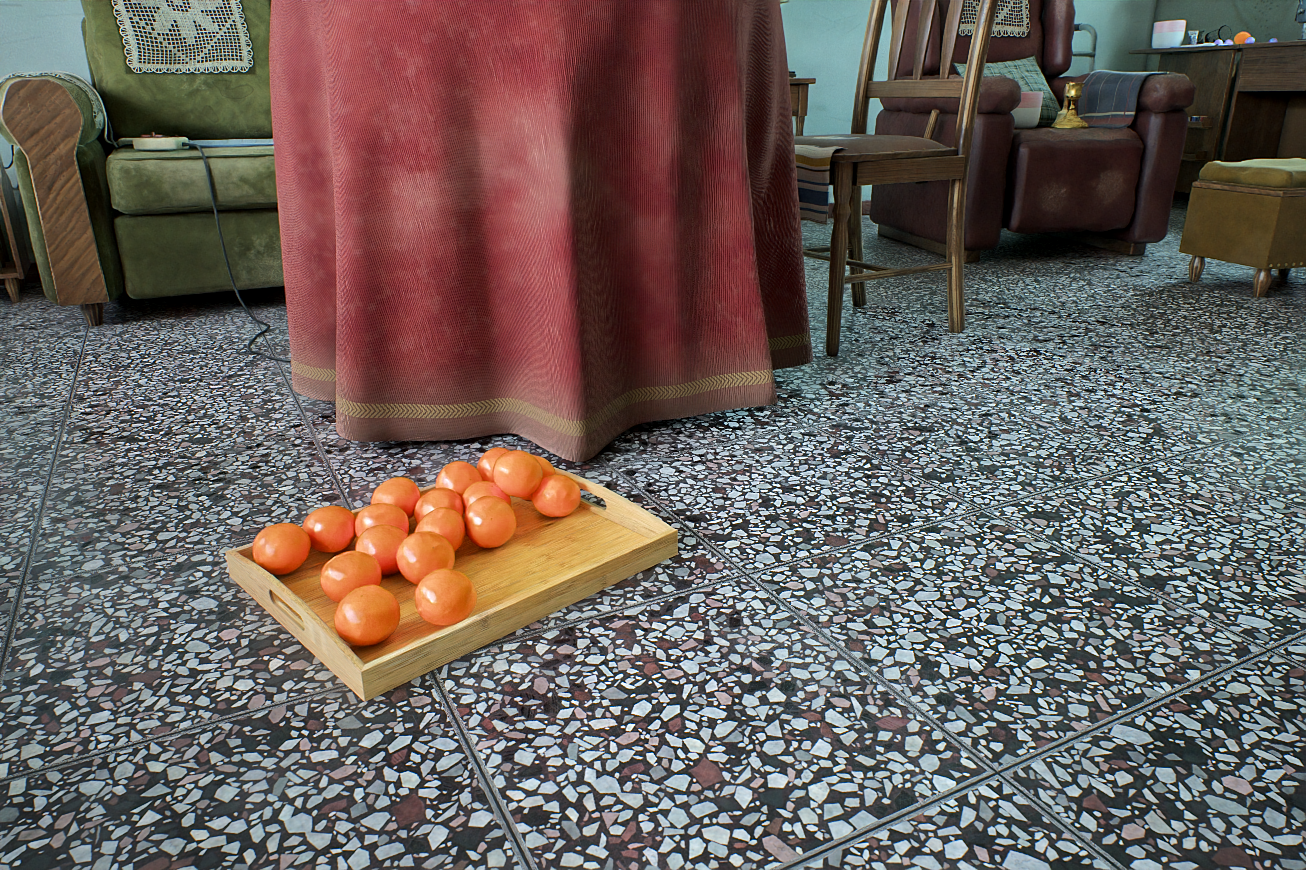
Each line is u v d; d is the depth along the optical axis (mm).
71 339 2278
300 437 1606
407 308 1476
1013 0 3553
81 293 2299
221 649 989
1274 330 2264
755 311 1590
